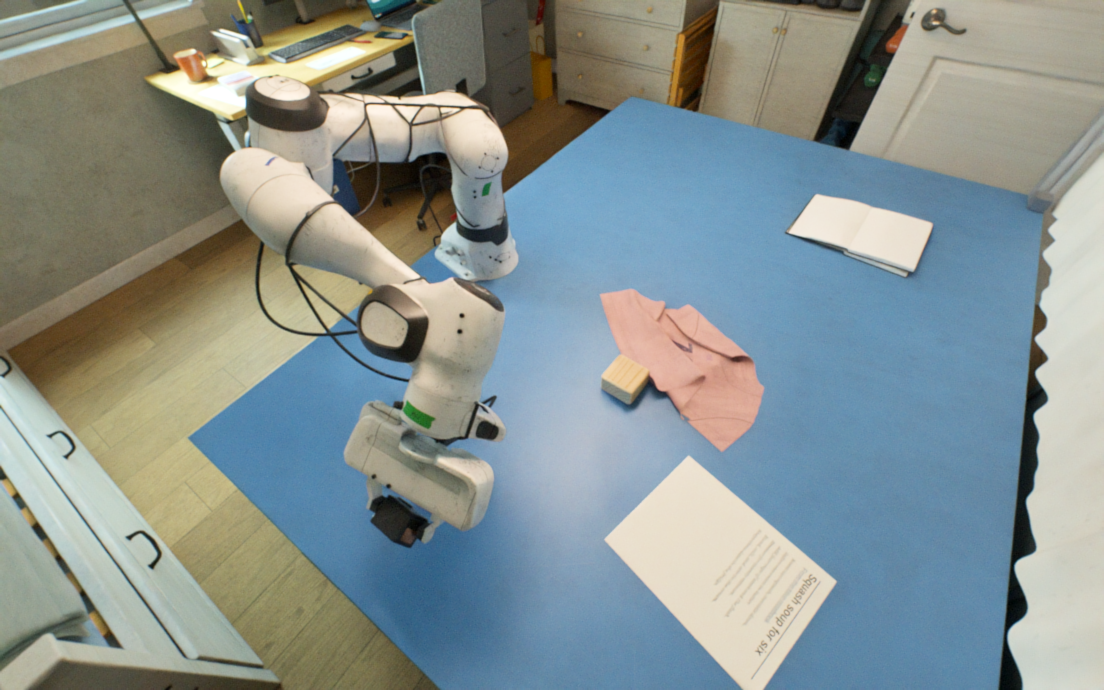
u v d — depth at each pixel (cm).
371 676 121.8
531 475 81.8
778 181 136.5
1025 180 169.1
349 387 95.3
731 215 127.0
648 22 259.8
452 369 52.3
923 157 182.2
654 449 84.1
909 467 80.2
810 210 125.3
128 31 188.8
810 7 221.7
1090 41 139.4
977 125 166.7
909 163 186.1
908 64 166.5
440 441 60.3
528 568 72.2
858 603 67.6
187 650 100.9
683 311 104.1
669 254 117.8
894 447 82.6
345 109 77.3
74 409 179.1
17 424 139.5
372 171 282.0
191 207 234.8
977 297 104.6
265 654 125.8
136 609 101.2
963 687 61.0
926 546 72.1
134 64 195.4
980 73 158.2
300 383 96.4
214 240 244.0
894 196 129.8
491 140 83.8
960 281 107.9
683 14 247.1
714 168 142.2
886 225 117.5
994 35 149.9
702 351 96.5
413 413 53.2
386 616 68.7
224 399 179.5
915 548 72.0
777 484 79.1
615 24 271.0
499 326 54.2
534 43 341.8
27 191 185.8
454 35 186.0
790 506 76.7
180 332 202.9
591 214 129.7
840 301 105.4
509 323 104.8
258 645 127.2
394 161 86.9
